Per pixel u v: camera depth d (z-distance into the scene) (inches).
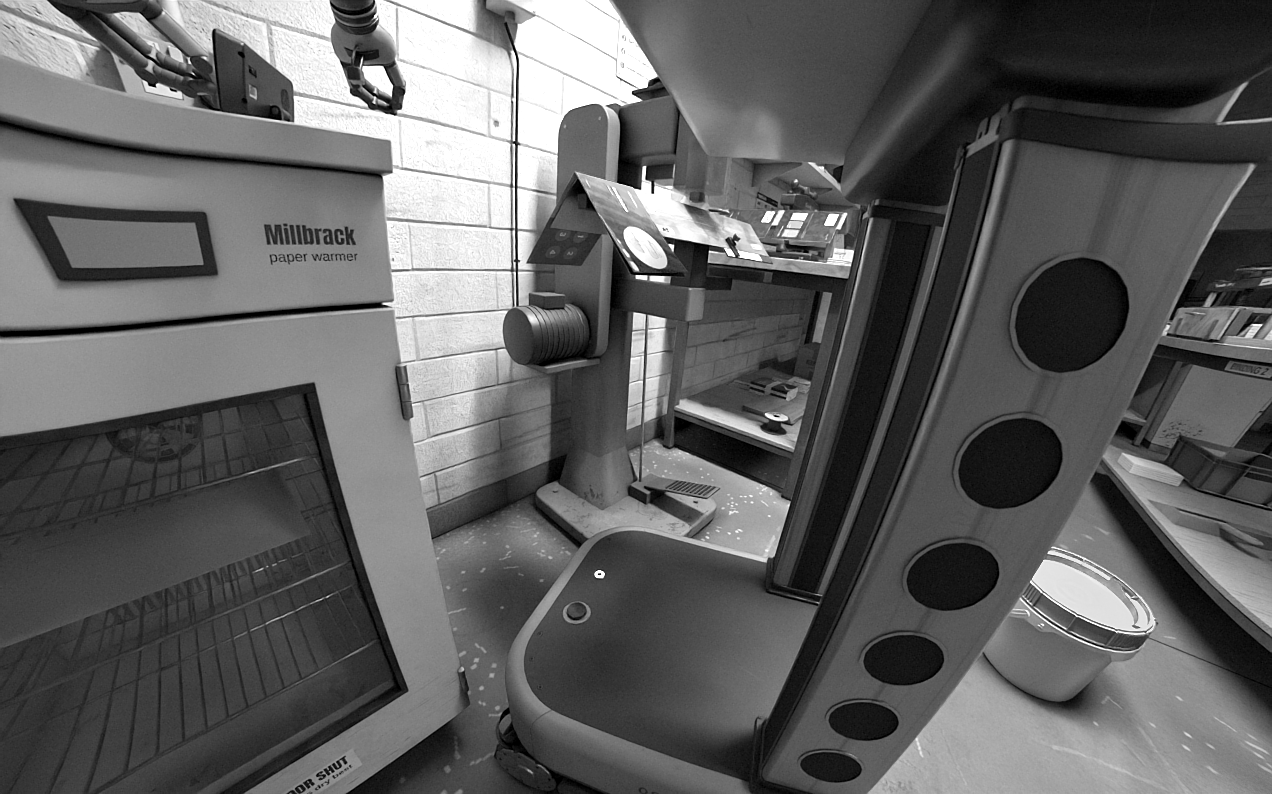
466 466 45.55
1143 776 23.20
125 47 12.69
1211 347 41.50
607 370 45.91
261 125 9.37
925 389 9.64
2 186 6.76
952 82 7.30
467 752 24.75
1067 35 5.40
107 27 12.27
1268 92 115.57
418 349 37.19
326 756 17.02
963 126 8.74
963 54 6.49
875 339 20.86
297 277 11.73
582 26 38.29
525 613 36.74
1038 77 6.06
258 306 11.11
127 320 8.68
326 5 22.76
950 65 6.99
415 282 34.96
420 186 32.50
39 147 6.91
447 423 42.03
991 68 6.28
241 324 10.89
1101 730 26.33
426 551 18.84
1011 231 7.26
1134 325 6.95
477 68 32.33
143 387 9.32
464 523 47.70
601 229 30.91
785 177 81.32
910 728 12.65
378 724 19.15
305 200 11.19
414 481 17.32
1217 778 23.39
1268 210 120.13
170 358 9.67
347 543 15.73
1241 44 4.94
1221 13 4.80
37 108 6.60
